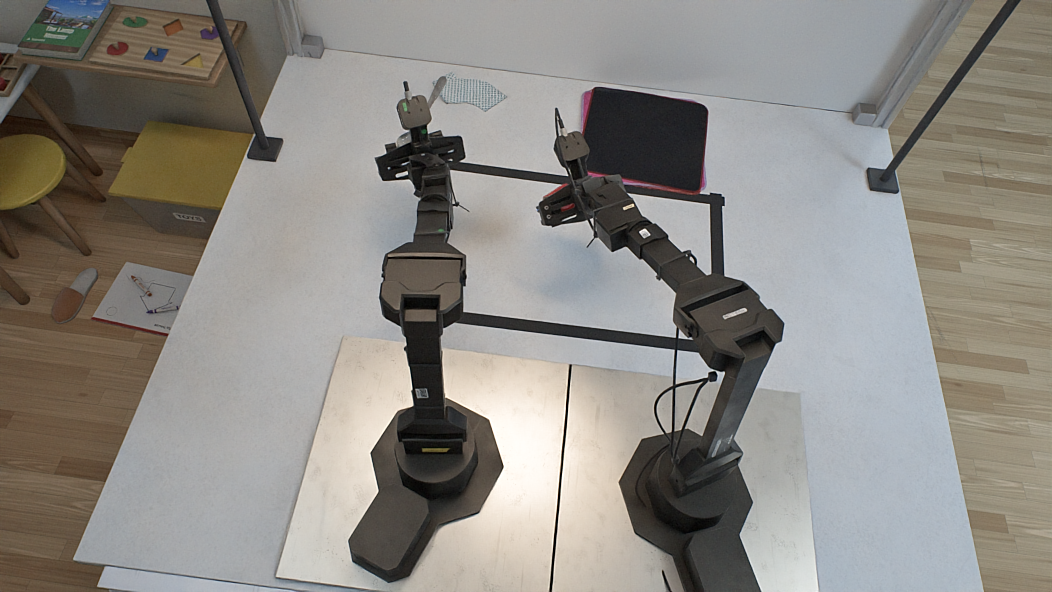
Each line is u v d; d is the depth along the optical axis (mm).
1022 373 2188
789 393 1291
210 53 1817
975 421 2096
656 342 1341
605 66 1657
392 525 1080
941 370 2178
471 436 1130
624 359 1319
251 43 1966
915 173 2595
